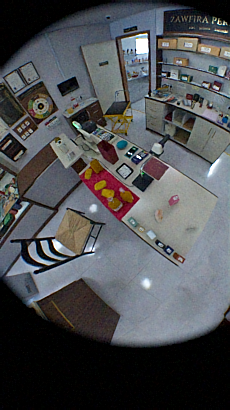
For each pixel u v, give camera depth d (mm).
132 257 1323
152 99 1783
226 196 1647
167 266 1220
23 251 552
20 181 1089
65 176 1541
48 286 985
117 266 1258
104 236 1495
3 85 713
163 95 1807
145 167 984
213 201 780
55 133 2115
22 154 1584
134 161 978
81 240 1066
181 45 966
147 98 1834
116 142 1178
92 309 718
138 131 2614
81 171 1017
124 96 2822
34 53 775
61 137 1071
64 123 2165
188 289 997
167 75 1551
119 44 1565
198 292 945
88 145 1131
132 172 958
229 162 1999
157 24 900
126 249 1387
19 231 1086
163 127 2250
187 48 960
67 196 1780
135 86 2972
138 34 1188
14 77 783
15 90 929
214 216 1508
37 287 931
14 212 1007
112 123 2893
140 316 824
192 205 784
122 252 1366
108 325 591
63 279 1096
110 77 2110
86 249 1387
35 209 1258
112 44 1480
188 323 682
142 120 2854
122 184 917
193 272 1124
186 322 697
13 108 1068
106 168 1012
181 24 751
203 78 1312
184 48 983
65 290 747
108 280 1143
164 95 1794
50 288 971
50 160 1216
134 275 1182
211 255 1211
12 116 1124
